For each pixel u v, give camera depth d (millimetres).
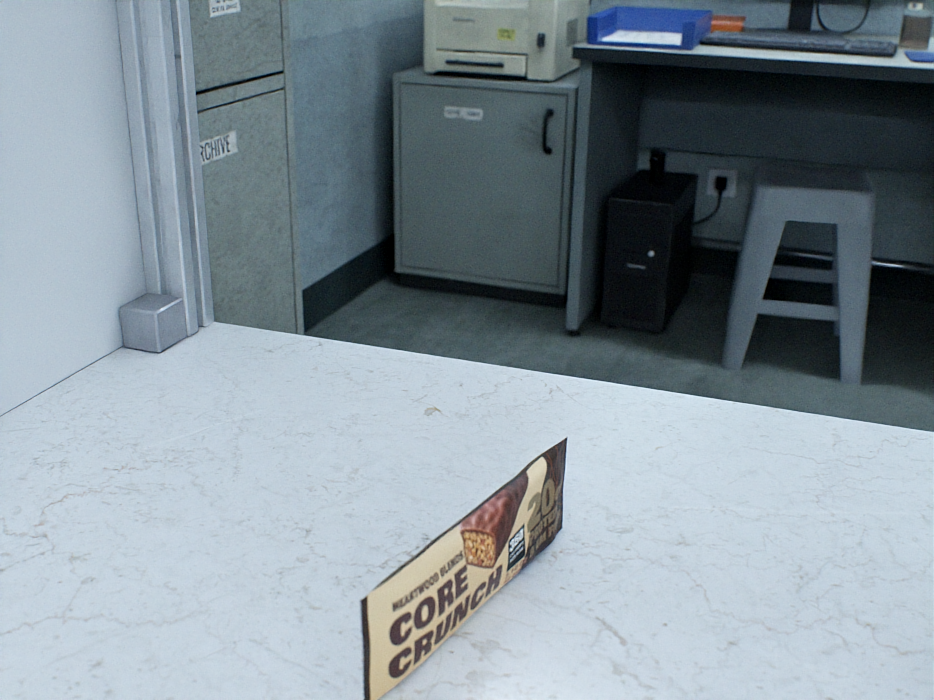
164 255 885
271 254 1700
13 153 728
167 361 848
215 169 1516
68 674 501
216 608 550
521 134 2842
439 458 705
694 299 3096
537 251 2946
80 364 828
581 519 637
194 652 517
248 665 509
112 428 738
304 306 2784
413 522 631
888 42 2454
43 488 661
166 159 839
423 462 700
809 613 554
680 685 501
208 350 871
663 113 3084
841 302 2497
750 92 2977
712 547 611
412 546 607
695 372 2603
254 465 692
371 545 607
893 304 3084
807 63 2302
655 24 2759
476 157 2911
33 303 768
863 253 2450
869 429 755
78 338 821
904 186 3004
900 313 3014
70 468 685
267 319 1719
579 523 633
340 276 2956
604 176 2807
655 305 2789
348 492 662
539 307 3013
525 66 2804
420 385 813
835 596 568
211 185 1513
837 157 2956
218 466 690
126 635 529
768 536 622
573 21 2906
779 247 3192
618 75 2784
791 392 2502
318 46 2645
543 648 525
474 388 809
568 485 675
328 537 614
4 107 714
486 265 3018
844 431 751
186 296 883
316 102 2679
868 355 2721
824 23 2927
